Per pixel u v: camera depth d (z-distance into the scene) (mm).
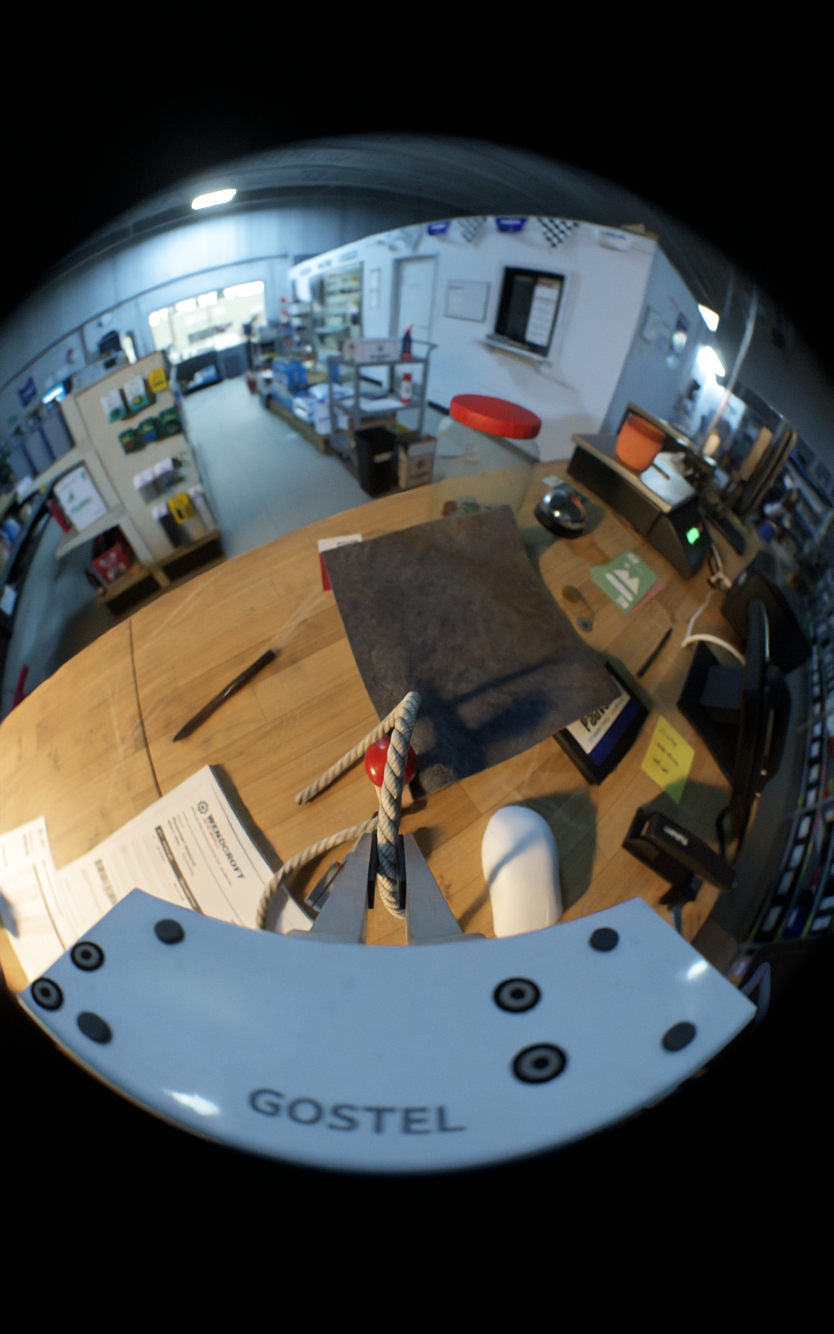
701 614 369
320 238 2351
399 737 132
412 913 72
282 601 329
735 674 260
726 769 235
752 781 180
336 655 300
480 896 201
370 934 183
